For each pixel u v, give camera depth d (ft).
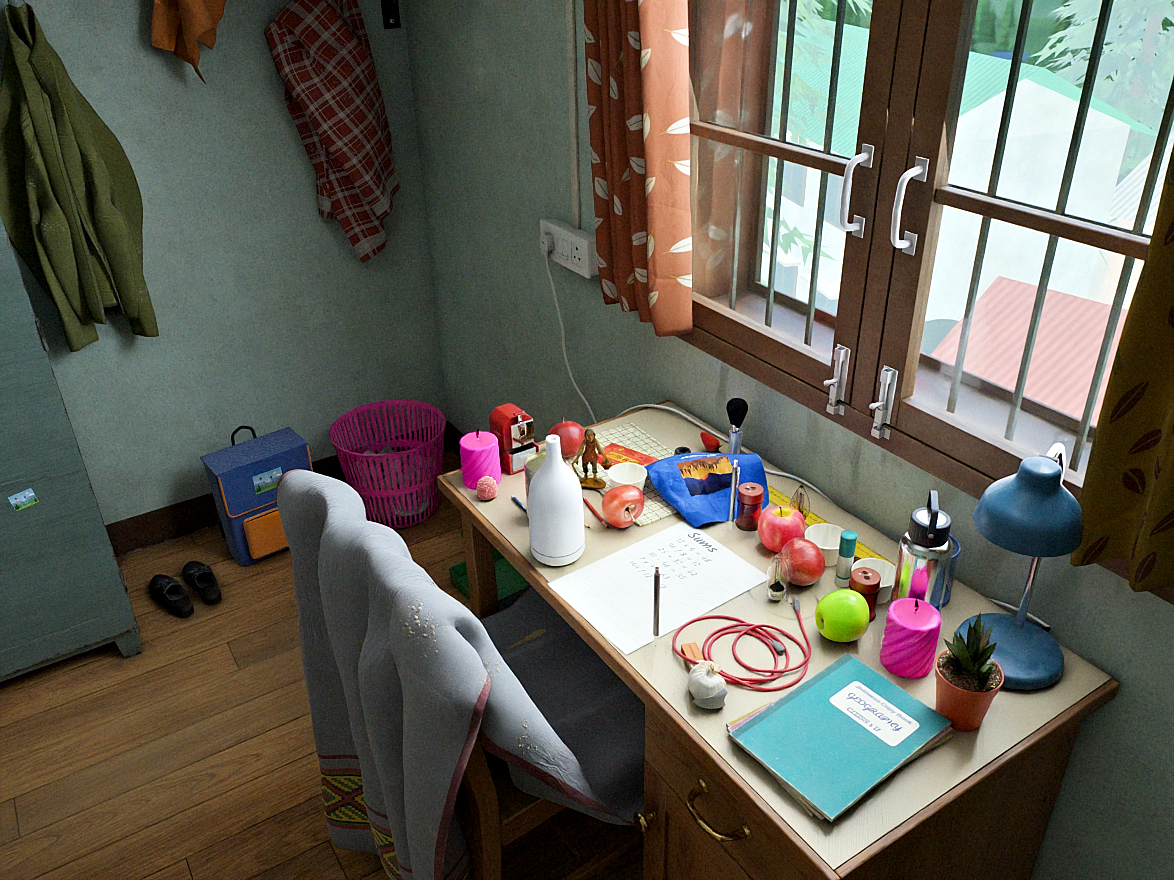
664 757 4.613
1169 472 3.577
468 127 8.406
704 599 4.924
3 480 6.966
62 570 7.481
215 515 9.874
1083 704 4.251
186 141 8.281
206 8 7.464
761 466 5.606
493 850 5.017
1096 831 4.774
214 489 8.982
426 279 10.099
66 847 6.573
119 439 9.016
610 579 5.087
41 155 7.485
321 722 5.589
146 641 8.392
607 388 7.654
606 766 5.220
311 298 9.487
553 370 8.369
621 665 4.528
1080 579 4.429
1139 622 4.235
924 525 4.335
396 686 4.378
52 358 8.404
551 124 7.218
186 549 9.579
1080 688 4.333
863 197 4.830
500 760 5.277
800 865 3.675
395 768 4.630
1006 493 3.704
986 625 4.591
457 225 9.207
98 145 7.903
